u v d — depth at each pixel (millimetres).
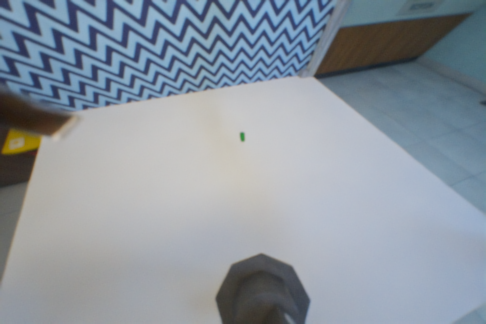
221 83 603
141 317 267
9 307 270
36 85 421
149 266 305
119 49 398
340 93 1749
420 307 282
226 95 601
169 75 507
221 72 554
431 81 1923
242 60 533
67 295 280
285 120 534
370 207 378
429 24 1583
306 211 369
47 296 279
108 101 533
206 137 485
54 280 291
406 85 1864
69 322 262
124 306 274
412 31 1602
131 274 298
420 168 441
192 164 432
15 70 377
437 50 1964
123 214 357
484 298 290
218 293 279
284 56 568
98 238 330
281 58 572
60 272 297
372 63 1912
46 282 289
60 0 295
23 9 292
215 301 280
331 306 280
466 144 1383
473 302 287
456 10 1513
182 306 275
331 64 1695
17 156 809
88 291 283
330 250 327
